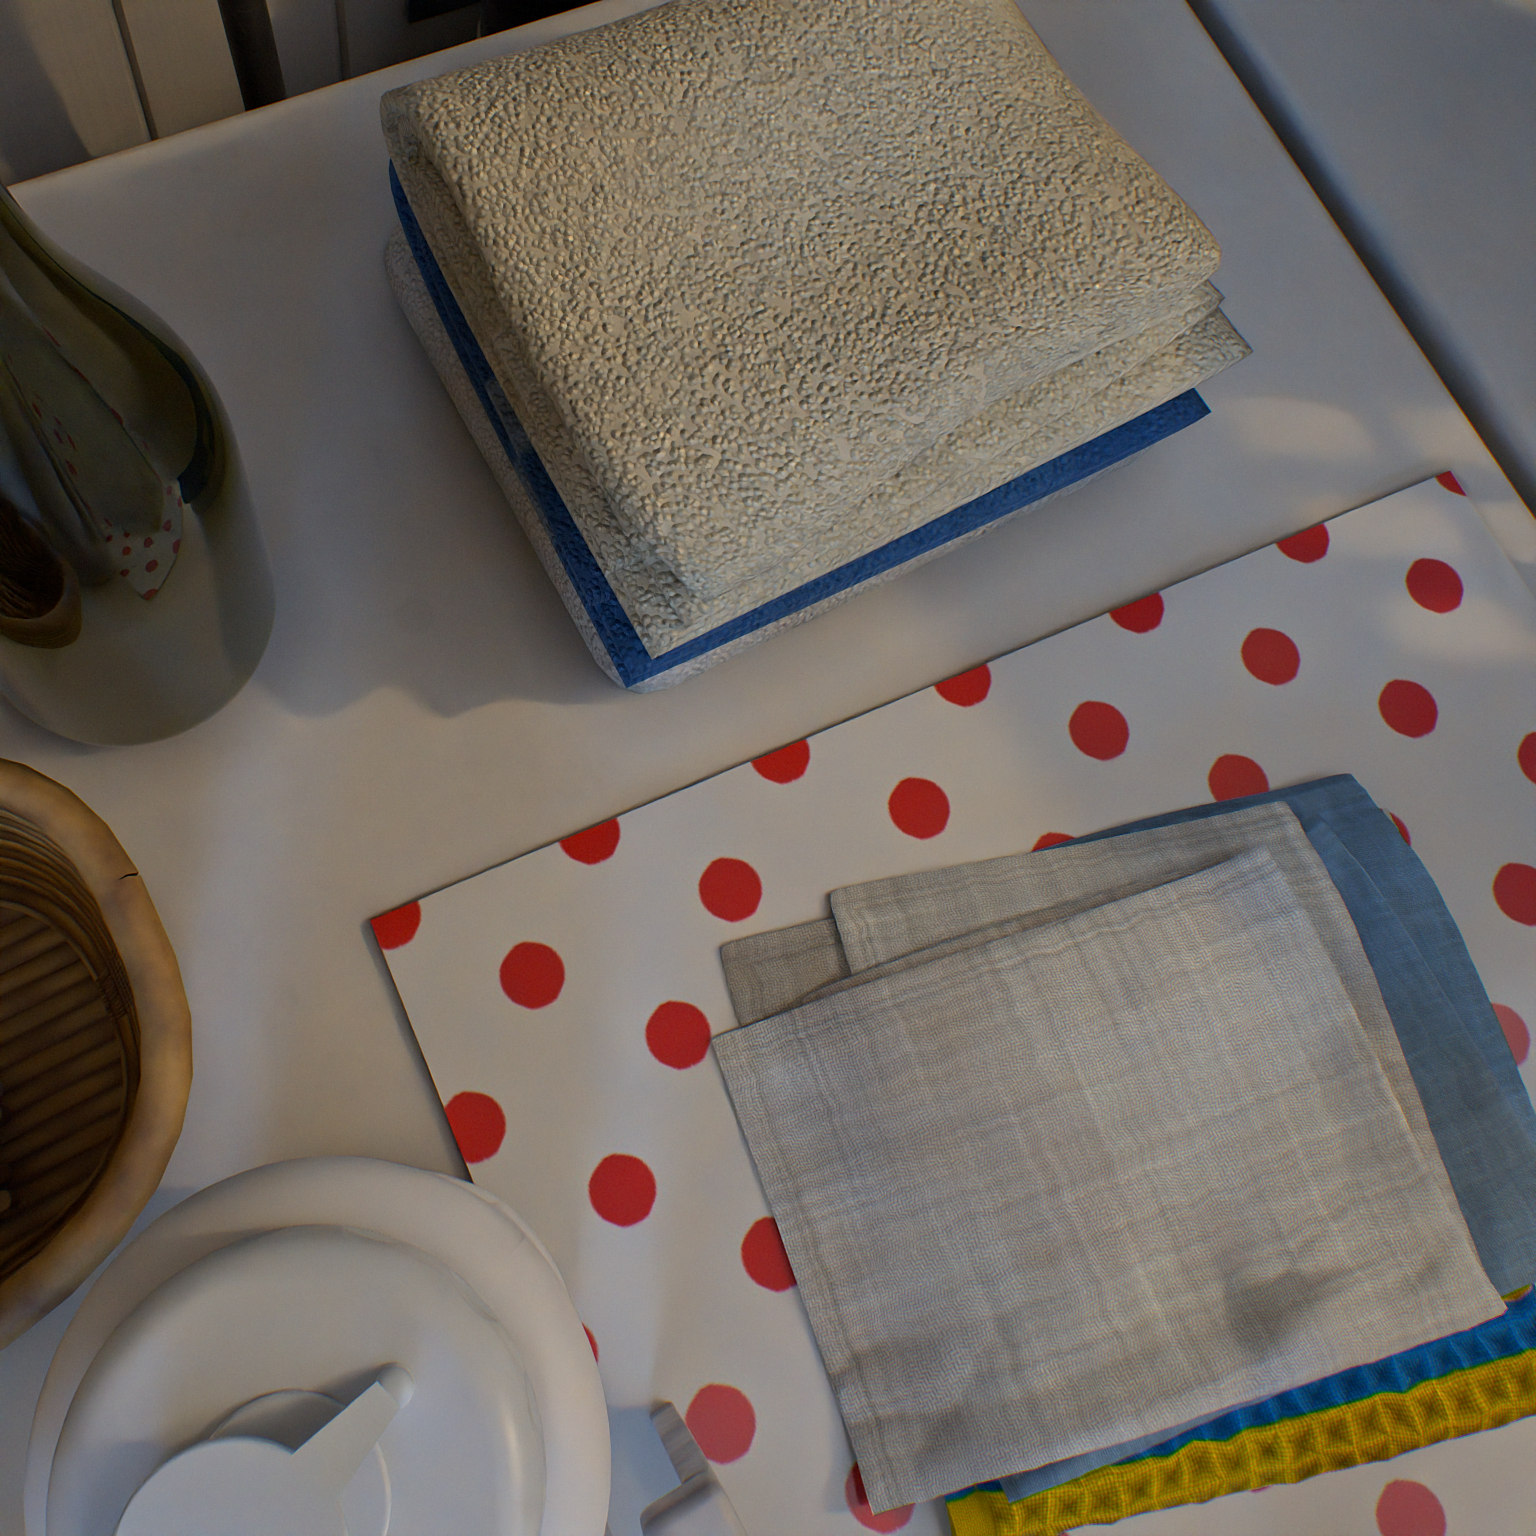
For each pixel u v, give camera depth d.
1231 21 0.627
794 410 0.439
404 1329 0.235
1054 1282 0.440
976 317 0.449
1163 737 0.519
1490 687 0.531
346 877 0.491
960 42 0.486
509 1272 0.263
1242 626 0.533
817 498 0.437
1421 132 0.610
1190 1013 0.465
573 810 0.502
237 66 0.636
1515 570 0.546
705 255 0.455
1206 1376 0.425
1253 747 0.519
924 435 0.445
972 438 0.463
